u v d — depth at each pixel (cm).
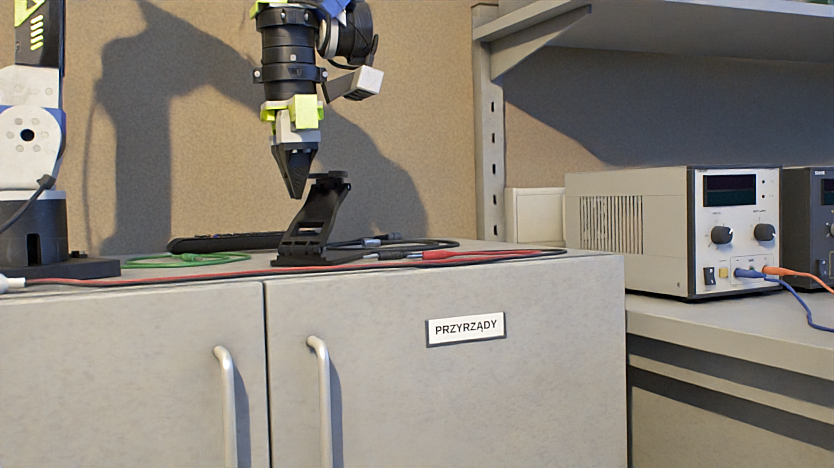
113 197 102.3
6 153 68.5
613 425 82.2
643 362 90.5
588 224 105.8
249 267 78.3
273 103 78.2
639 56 138.3
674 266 91.4
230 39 107.9
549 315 78.2
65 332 59.4
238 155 109.0
